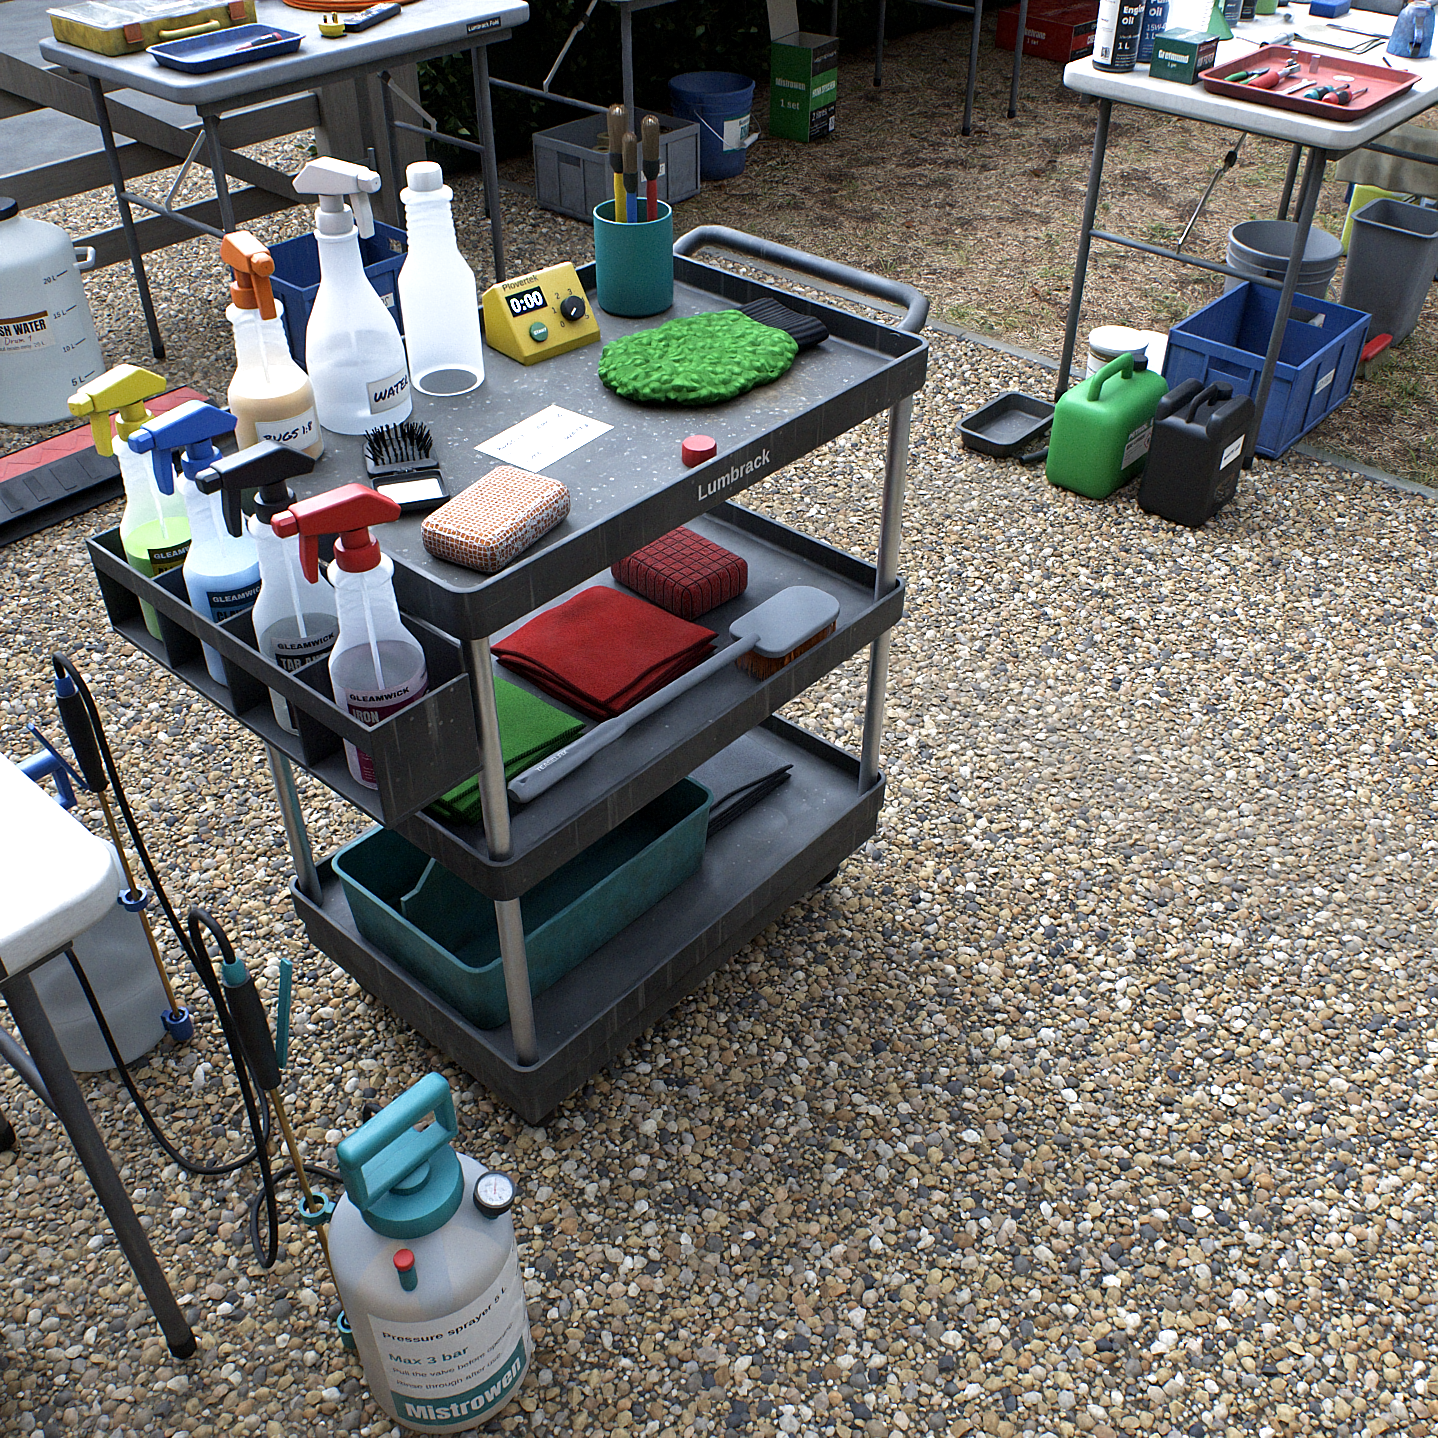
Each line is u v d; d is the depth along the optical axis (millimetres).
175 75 2792
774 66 4745
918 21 5845
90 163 3450
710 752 1589
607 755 1576
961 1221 1678
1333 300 3802
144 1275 1430
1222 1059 1861
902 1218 1682
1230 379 3087
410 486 1390
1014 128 4996
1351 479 3065
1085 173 4619
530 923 1804
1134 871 2134
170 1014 1859
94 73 2916
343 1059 1855
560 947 1699
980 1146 1759
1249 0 3158
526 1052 1588
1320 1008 1933
